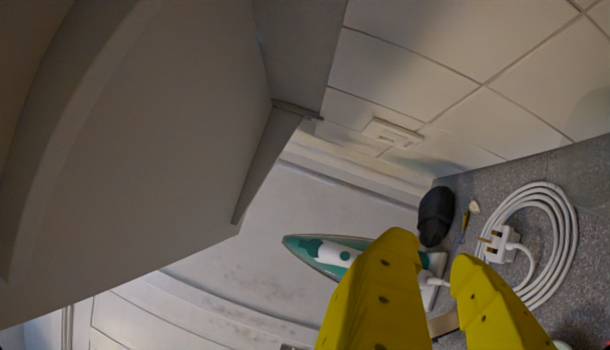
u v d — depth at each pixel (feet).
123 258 0.594
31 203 0.225
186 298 3.254
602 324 0.460
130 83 0.446
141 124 0.531
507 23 0.555
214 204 1.283
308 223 3.442
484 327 0.180
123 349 3.338
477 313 0.192
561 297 0.709
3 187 0.217
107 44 0.239
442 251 1.805
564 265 0.759
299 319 3.312
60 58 0.235
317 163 3.519
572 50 0.492
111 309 3.415
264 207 3.448
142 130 0.542
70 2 0.239
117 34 0.244
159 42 0.482
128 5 0.242
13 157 0.221
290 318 3.311
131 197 0.574
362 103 1.422
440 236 1.795
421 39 0.786
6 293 0.228
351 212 3.468
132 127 0.502
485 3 0.535
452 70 0.874
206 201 1.150
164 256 0.858
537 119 0.876
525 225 1.086
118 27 0.240
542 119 0.867
